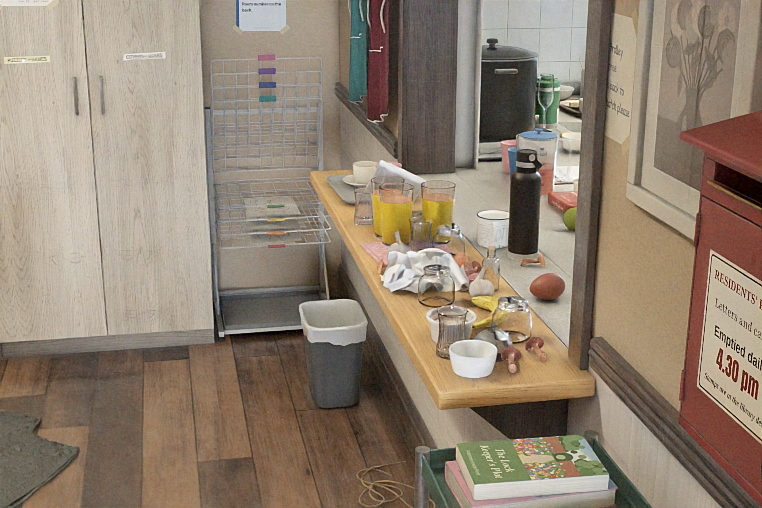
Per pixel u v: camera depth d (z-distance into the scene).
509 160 3.382
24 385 4.083
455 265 2.447
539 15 4.808
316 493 3.346
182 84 4.081
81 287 4.239
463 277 2.433
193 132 4.143
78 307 4.260
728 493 1.488
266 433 3.724
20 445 3.599
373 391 4.047
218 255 4.854
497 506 1.626
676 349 1.671
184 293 4.328
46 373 4.189
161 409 3.897
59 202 4.123
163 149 4.140
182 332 4.443
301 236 4.903
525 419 2.141
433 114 3.432
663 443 1.684
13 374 4.178
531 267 2.603
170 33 4.016
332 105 4.751
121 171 4.134
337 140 4.802
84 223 4.166
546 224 2.949
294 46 4.642
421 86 3.397
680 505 1.685
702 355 1.266
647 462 1.799
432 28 3.348
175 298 4.327
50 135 4.042
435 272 2.320
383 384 4.006
